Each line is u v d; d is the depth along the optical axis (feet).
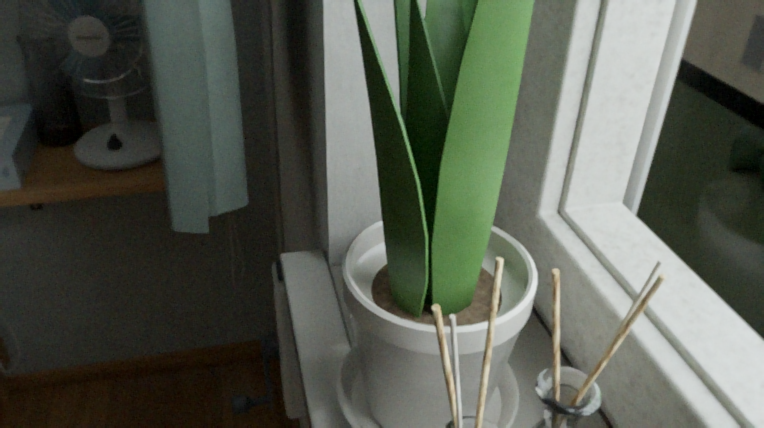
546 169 1.549
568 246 1.503
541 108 1.528
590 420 1.522
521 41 0.985
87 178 3.592
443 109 1.035
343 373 1.546
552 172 1.554
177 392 5.293
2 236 4.483
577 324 1.470
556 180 1.571
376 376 1.333
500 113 1.051
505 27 0.940
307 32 1.921
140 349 5.337
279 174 2.082
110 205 4.562
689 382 1.150
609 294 1.357
